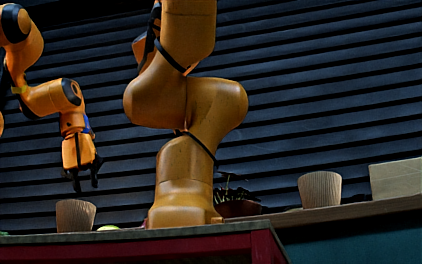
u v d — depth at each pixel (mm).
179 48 1303
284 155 2275
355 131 2275
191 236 1013
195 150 1258
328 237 1347
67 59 2744
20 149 2523
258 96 2442
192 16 1294
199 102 1323
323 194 1470
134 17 2800
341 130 2286
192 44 1303
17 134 2570
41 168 2450
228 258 1119
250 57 2552
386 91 2340
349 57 2455
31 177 2435
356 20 2548
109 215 2278
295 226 1360
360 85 2376
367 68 2411
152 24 1536
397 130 2241
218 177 2268
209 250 990
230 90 1351
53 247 1027
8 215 2345
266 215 1388
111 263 1129
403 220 1333
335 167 2212
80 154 1941
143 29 2751
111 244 1018
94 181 1910
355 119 2301
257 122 2366
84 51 2751
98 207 2291
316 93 2396
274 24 2621
